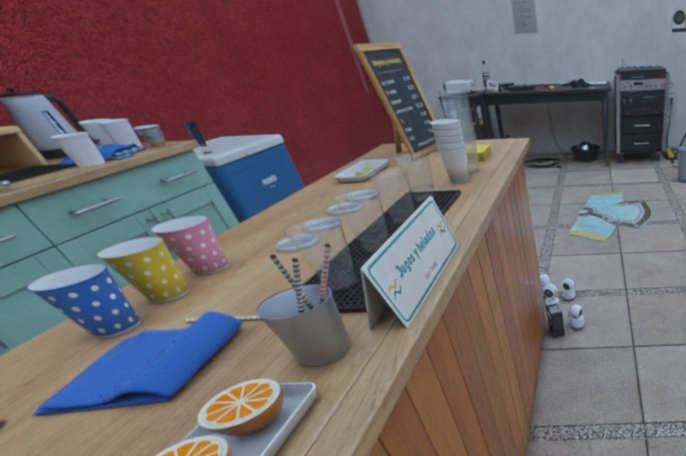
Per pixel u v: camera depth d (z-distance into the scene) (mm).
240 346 581
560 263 2734
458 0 4219
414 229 685
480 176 1228
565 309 2282
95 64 1982
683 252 2798
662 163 4620
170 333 595
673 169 4413
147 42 2217
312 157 3469
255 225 966
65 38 1873
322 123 3613
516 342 1411
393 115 1332
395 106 1351
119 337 610
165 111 2296
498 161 1364
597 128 4992
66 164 1522
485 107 4214
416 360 580
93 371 530
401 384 535
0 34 1668
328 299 512
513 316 1378
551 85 4237
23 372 552
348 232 910
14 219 1292
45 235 1364
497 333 1163
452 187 1150
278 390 447
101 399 489
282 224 965
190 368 522
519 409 1420
